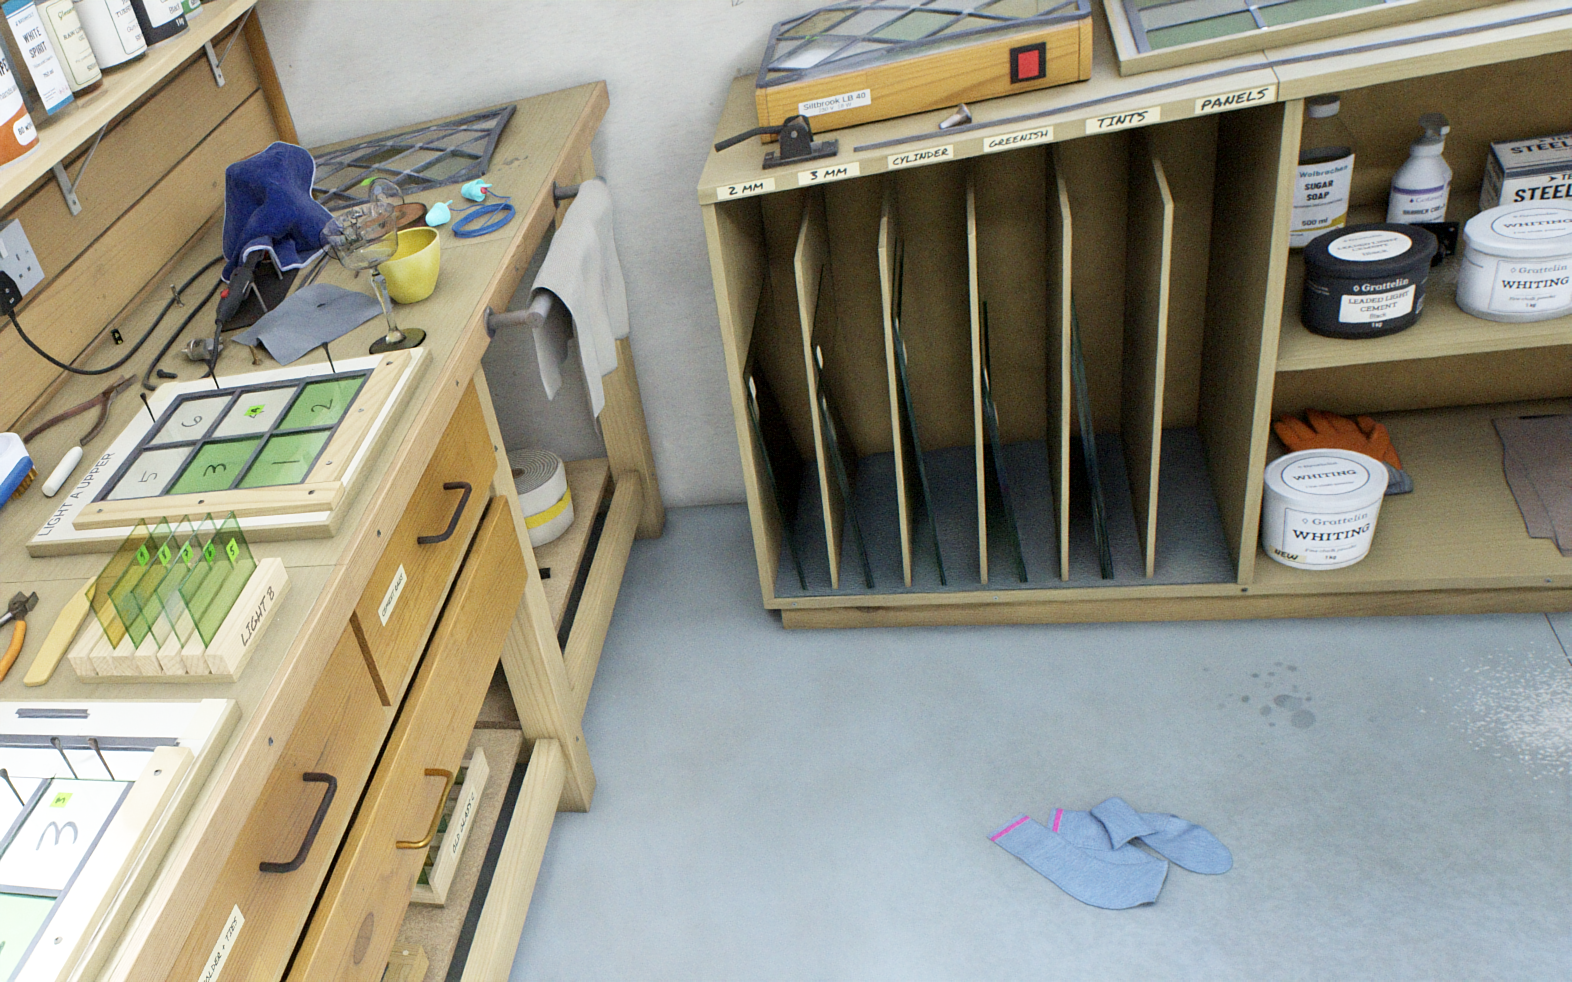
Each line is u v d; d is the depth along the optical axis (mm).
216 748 1045
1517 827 1556
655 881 1924
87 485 1510
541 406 2628
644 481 2524
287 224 1877
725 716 2145
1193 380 2127
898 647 2138
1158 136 1924
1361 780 1673
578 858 2009
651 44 2110
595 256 1703
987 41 1655
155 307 1992
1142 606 1991
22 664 1271
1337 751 1717
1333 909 1552
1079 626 2042
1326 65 1457
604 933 1880
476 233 1775
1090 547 2028
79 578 1374
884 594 2104
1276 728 1776
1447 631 1808
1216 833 1682
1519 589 1772
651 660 2316
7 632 1332
